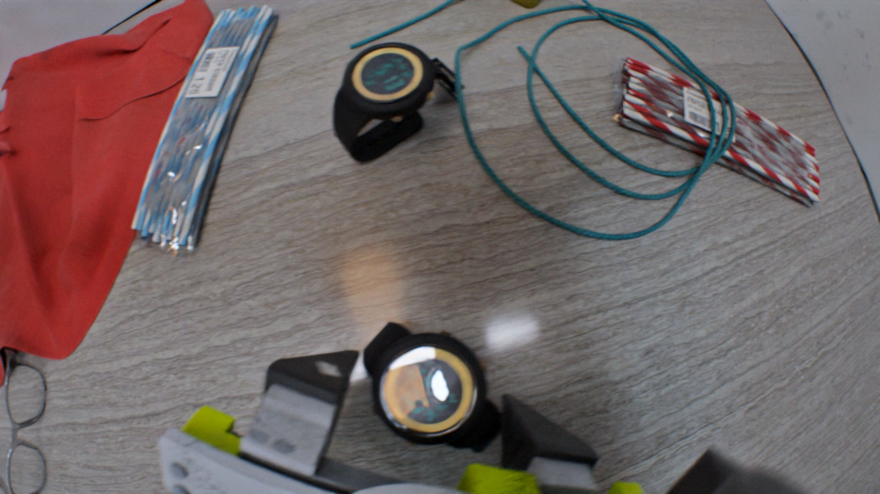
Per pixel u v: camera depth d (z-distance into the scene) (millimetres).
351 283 241
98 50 269
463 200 251
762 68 277
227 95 254
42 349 224
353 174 256
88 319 237
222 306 239
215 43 267
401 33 282
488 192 251
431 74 204
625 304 234
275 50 283
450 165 256
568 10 287
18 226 210
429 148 259
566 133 260
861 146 248
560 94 267
